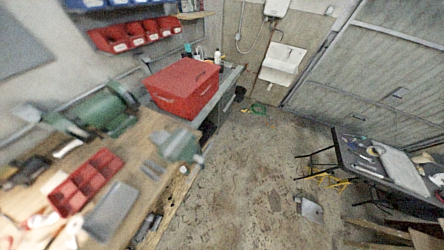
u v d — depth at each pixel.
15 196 0.366
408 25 0.830
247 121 1.886
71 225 0.327
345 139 0.854
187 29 0.983
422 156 0.730
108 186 0.428
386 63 1.076
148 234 0.826
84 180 0.429
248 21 1.344
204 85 0.661
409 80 1.072
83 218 0.350
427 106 1.142
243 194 1.220
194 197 1.169
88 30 0.451
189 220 1.048
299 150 1.612
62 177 0.425
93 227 0.341
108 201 0.390
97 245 0.323
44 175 0.424
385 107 1.339
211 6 1.134
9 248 0.282
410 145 1.523
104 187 0.424
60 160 0.469
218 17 1.331
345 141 0.851
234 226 1.045
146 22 0.613
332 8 0.955
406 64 0.999
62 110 0.483
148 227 0.709
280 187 1.288
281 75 1.382
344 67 1.270
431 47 0.844
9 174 0.336
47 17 0.344
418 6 0.739
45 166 0.419
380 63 1.096
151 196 0.422
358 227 1.079
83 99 0.542
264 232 1.030
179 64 0.733
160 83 0.584
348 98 1.496
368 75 1.214
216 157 1.460
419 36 0.841
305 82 1.603
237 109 2.050
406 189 0.647
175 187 1.044
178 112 0.675
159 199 0.975
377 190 1.299
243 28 1.423
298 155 1.556
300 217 1.118
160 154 0.511
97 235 0.325
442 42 0.795
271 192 1.249
